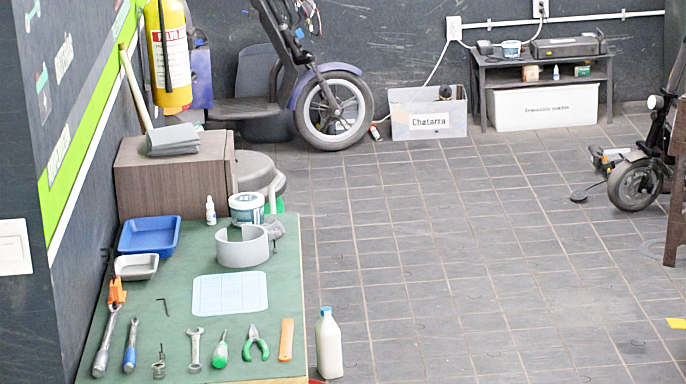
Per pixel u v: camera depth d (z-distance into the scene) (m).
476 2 7.524
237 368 3.041
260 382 2.989
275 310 3.313
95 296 3.443
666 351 4.892
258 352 3.108
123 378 3.032
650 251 5.738
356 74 7.626
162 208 3.937
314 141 7.171
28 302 2.899
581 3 7.548
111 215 3.825
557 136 7.238
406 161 7.018
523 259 5.742
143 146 4.057
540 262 5.702
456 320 5.236
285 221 3.866
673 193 5.491
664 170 6.152
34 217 2.840
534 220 6.145
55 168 3.022
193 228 3.861
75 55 3.418
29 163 2.803
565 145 7.091
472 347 5.016
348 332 5.199
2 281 2.882
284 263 3.582
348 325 5.256
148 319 3.312
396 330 5.188
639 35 7.617
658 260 5.644
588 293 5.388
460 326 5.188
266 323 3.248
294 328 3.213
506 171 6.777
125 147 4.059
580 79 7.307
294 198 6.612
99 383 3.017
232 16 7.498
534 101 7.322
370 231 6.148
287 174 6.948
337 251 5.954
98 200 3.609
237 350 3.124
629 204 6.131
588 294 5.380
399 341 5.100
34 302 2.899
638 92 7.721
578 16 7.556
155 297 3.432
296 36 7.033
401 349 5.038
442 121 7.300
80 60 3.490
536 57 7.222
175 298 3.418
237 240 3.755
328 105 7.183
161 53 4.786
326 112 7.201
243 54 7.518
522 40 7.601
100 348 3.134
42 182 2.865
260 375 3.002
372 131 7.386
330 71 7.114
